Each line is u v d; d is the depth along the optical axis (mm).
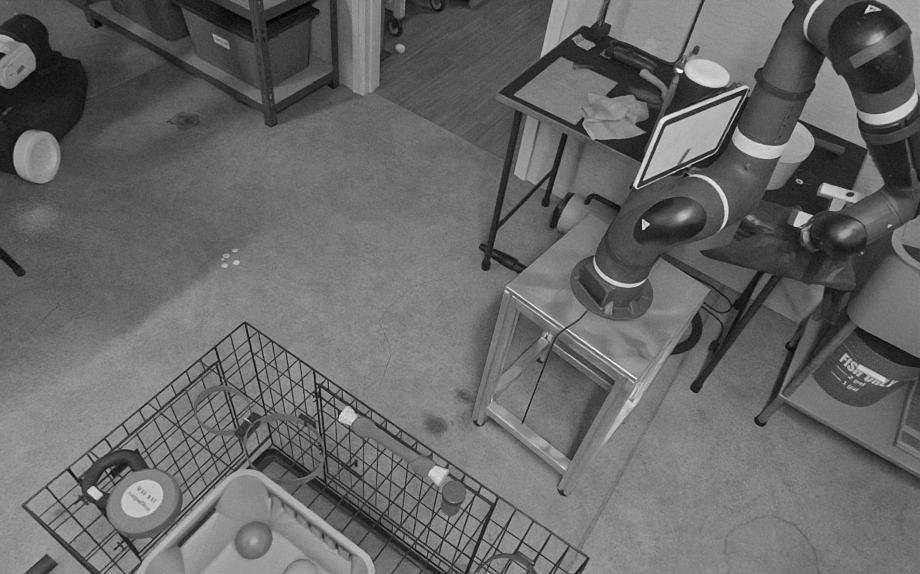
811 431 2259
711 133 1300
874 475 2179
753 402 2307
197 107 2963
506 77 3436
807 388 2144
